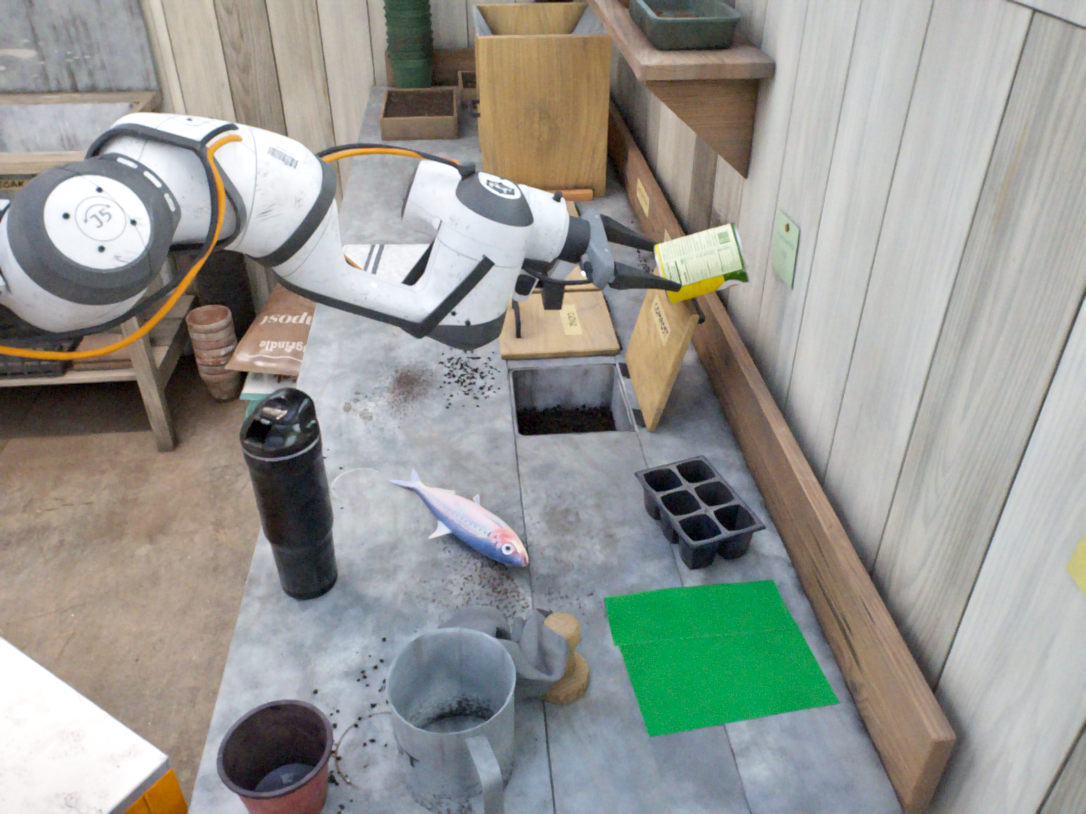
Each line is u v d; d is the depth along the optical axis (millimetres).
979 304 689
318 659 899
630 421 1243
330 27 2565
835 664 897
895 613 856
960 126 703
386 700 857
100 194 632
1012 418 654
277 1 2515
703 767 802
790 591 978
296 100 2668
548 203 1019
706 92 1164
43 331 753
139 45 2509
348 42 2592
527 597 969
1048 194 602
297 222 789
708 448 1190
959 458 728
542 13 2001
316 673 885
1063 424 598
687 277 1081
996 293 666
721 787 786
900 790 776
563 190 1904
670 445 1196
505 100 1793
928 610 792
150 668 1945
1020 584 655
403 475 1141
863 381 900
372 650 909
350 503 1095
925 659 802
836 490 981
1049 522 618
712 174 1410
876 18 835
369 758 808
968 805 743
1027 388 634
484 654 788
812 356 1031
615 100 2262
